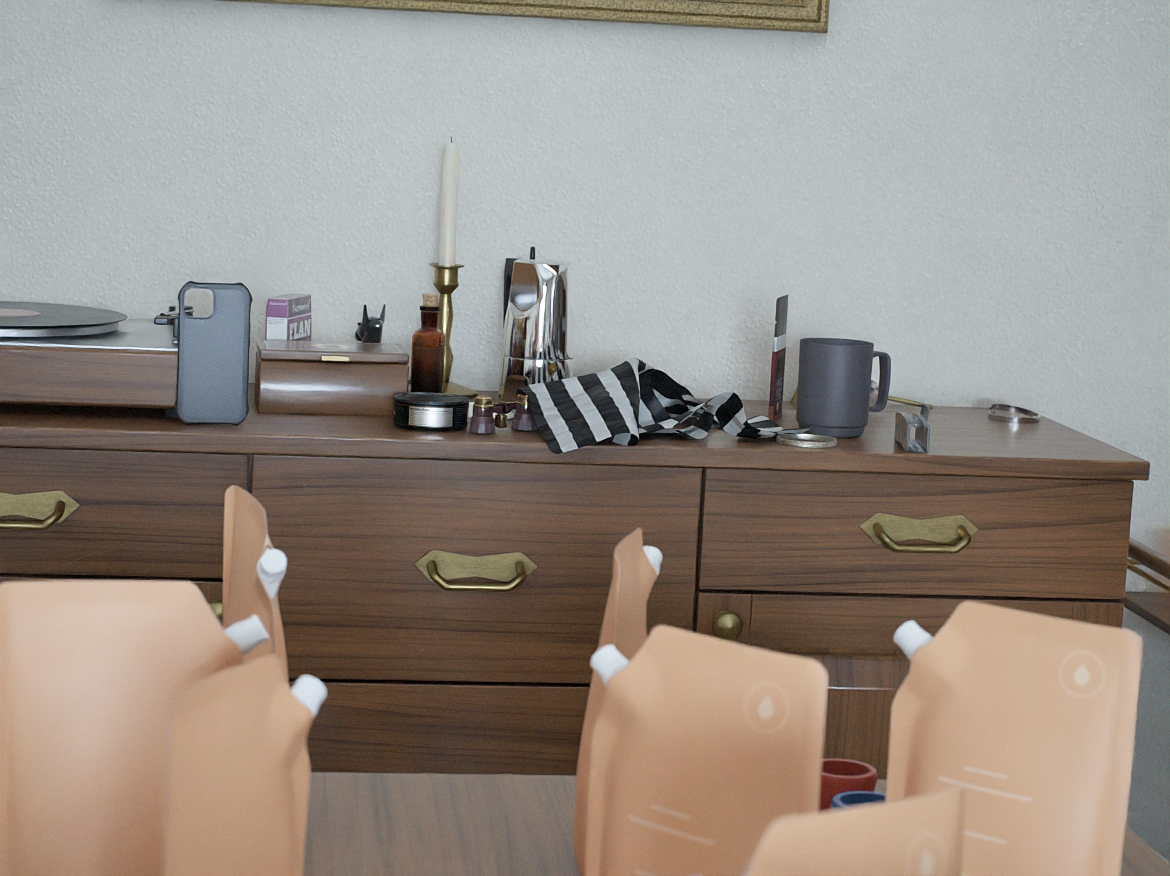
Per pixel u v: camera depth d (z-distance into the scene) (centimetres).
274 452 250.7
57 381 255.2
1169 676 315.8
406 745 258.4
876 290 303.2
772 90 297.8
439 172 294.2
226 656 121.2
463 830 146.8
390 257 294.9
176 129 289.5
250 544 145.3
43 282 290.2
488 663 258.2
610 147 296.3
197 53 288.5
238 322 253.9
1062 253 305.5
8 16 285.1
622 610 136.5
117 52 287.3
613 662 117.7
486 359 298.3
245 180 291.4
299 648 255.4
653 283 299.5
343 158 292.5
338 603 255.2
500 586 253.4
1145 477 262.9
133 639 120.4
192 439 249.4
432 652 257.2
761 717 111.3
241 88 289.7
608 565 258.2
